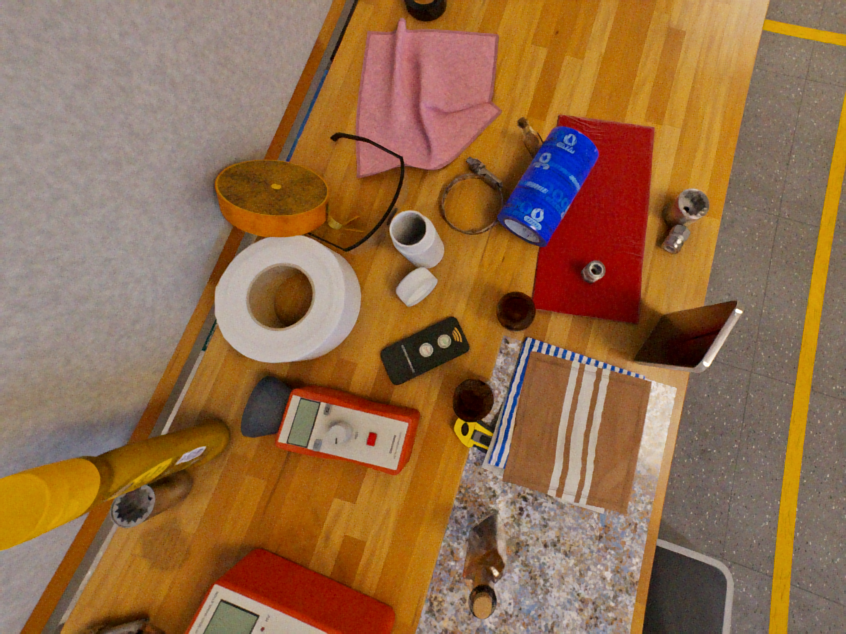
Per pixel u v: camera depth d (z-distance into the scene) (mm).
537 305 491
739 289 1373
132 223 373
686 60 563
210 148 428
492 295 497
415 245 406
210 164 433
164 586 436
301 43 516
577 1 580
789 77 1531
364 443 419
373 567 438
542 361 477
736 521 1235
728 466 1264
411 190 522
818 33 1566
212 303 534
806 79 1530
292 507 449
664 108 548
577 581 436
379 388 474
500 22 573
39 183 305
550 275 500
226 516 447
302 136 536
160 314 429
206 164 428
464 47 563
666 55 564
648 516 449
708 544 1222
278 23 471
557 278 499
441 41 564
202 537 444
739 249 1401
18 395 336
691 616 827
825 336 1345
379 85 550
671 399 473
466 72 555
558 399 469
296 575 422
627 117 545
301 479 455
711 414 1294
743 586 1203
